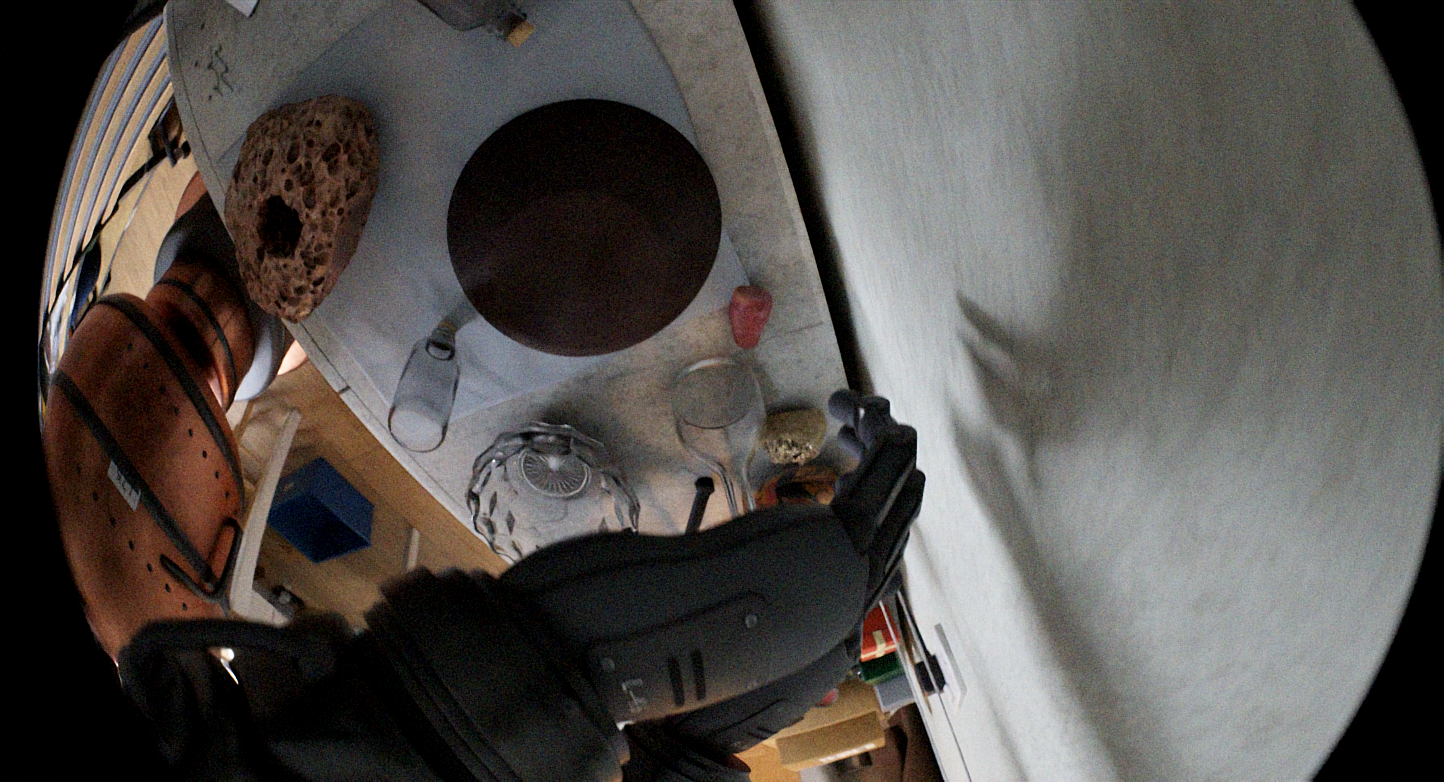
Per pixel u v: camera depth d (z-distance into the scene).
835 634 0.127
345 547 1.468
